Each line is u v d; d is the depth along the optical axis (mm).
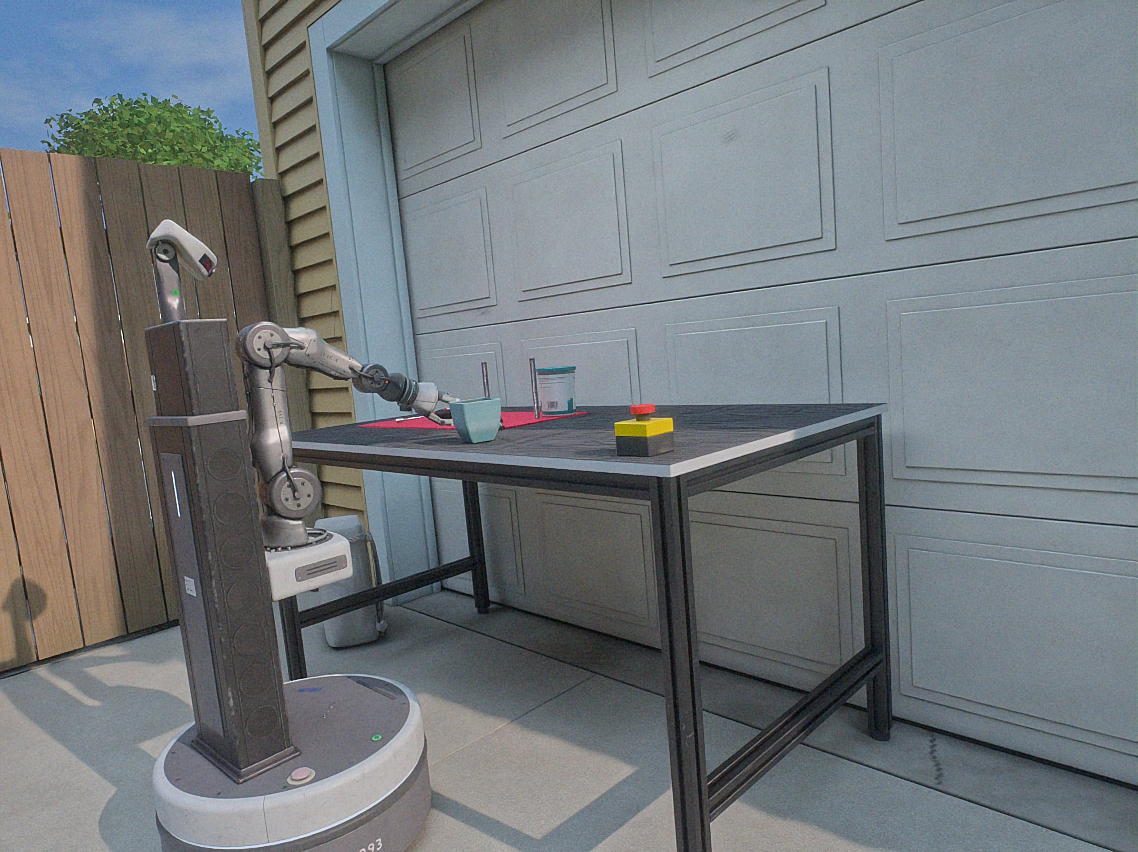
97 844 1558
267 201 3012
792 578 1885
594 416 1895
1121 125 1291
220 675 1311
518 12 2271
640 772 1642
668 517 1092
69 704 2271
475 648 2424
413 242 2839
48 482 2567
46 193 2543
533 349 2447
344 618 2477
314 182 2886
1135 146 1281
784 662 1943
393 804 1377
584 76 2124
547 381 1923
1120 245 1322
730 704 1908
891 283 1612
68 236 2591
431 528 3011
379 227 2824
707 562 2068
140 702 2240
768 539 1918
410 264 2882
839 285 1695
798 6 1663
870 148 1602
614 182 2104
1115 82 1288
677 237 1980
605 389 2245
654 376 2114
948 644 1632
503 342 2562
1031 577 1496
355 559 2503
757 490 1929
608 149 2106
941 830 1372
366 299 2793
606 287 2193
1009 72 1395
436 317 2819
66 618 2614
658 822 1467
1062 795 1439
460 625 2645
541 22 2210
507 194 2437
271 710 1353
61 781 1824
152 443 1379
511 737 1841
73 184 2598
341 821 1300
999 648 1558
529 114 2301
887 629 1660
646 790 1575
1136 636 1385
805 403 1789
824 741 1700
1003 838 1337
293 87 2913
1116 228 1323
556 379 1916
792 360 1796
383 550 2901
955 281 1522
